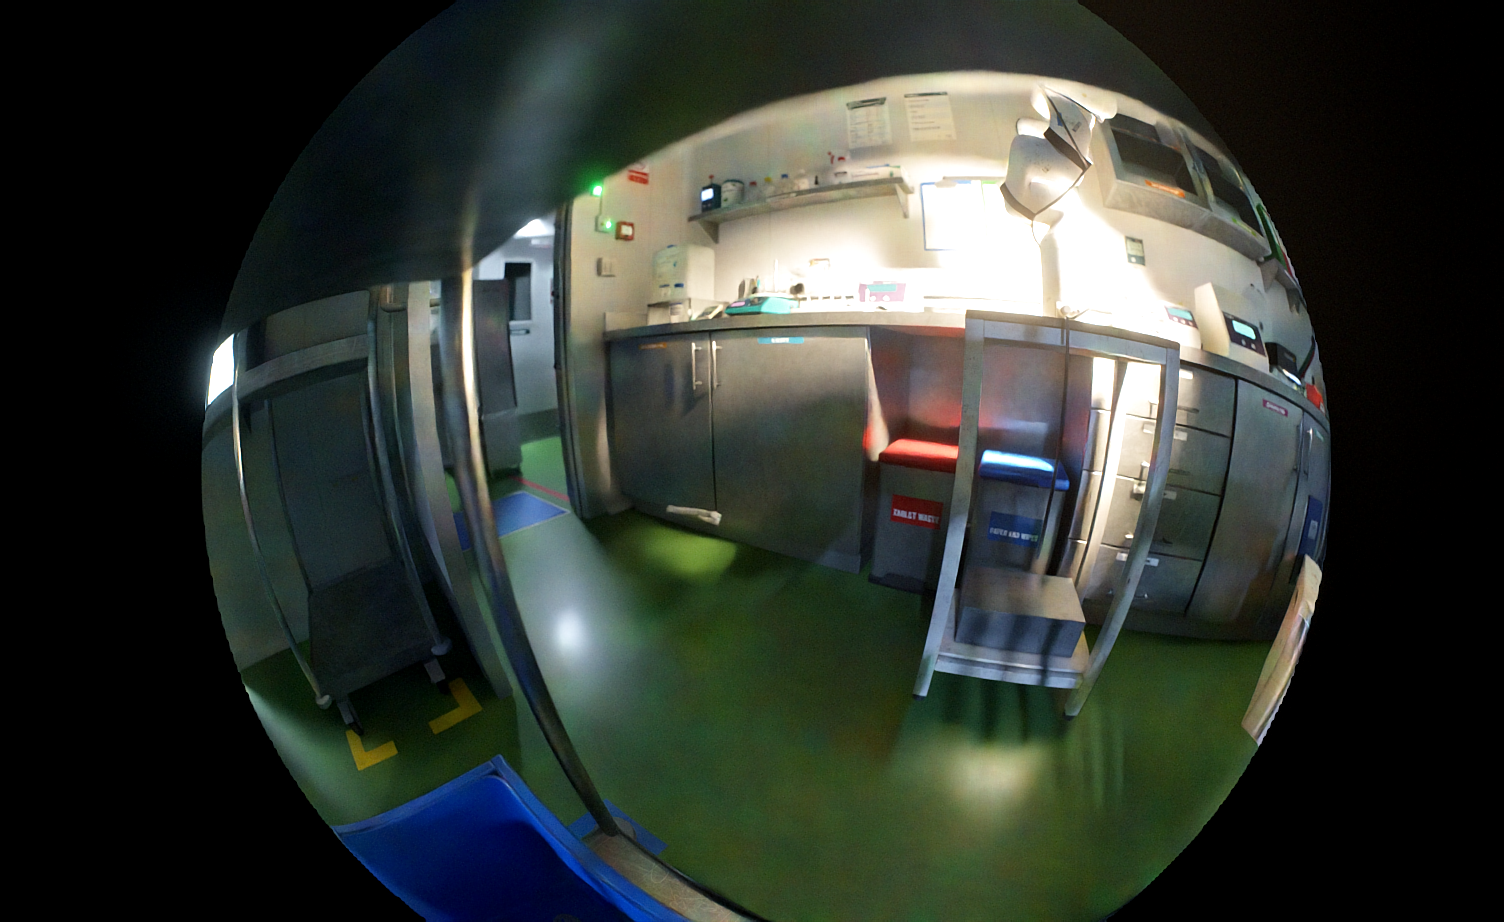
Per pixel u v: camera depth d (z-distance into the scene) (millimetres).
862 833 533
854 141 1529
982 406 1501
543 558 1531
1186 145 464
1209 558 691
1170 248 913
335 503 878
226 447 355
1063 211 567
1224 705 435
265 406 564
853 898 398
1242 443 577
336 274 115
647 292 2013
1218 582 668
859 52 56
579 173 115
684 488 1723
